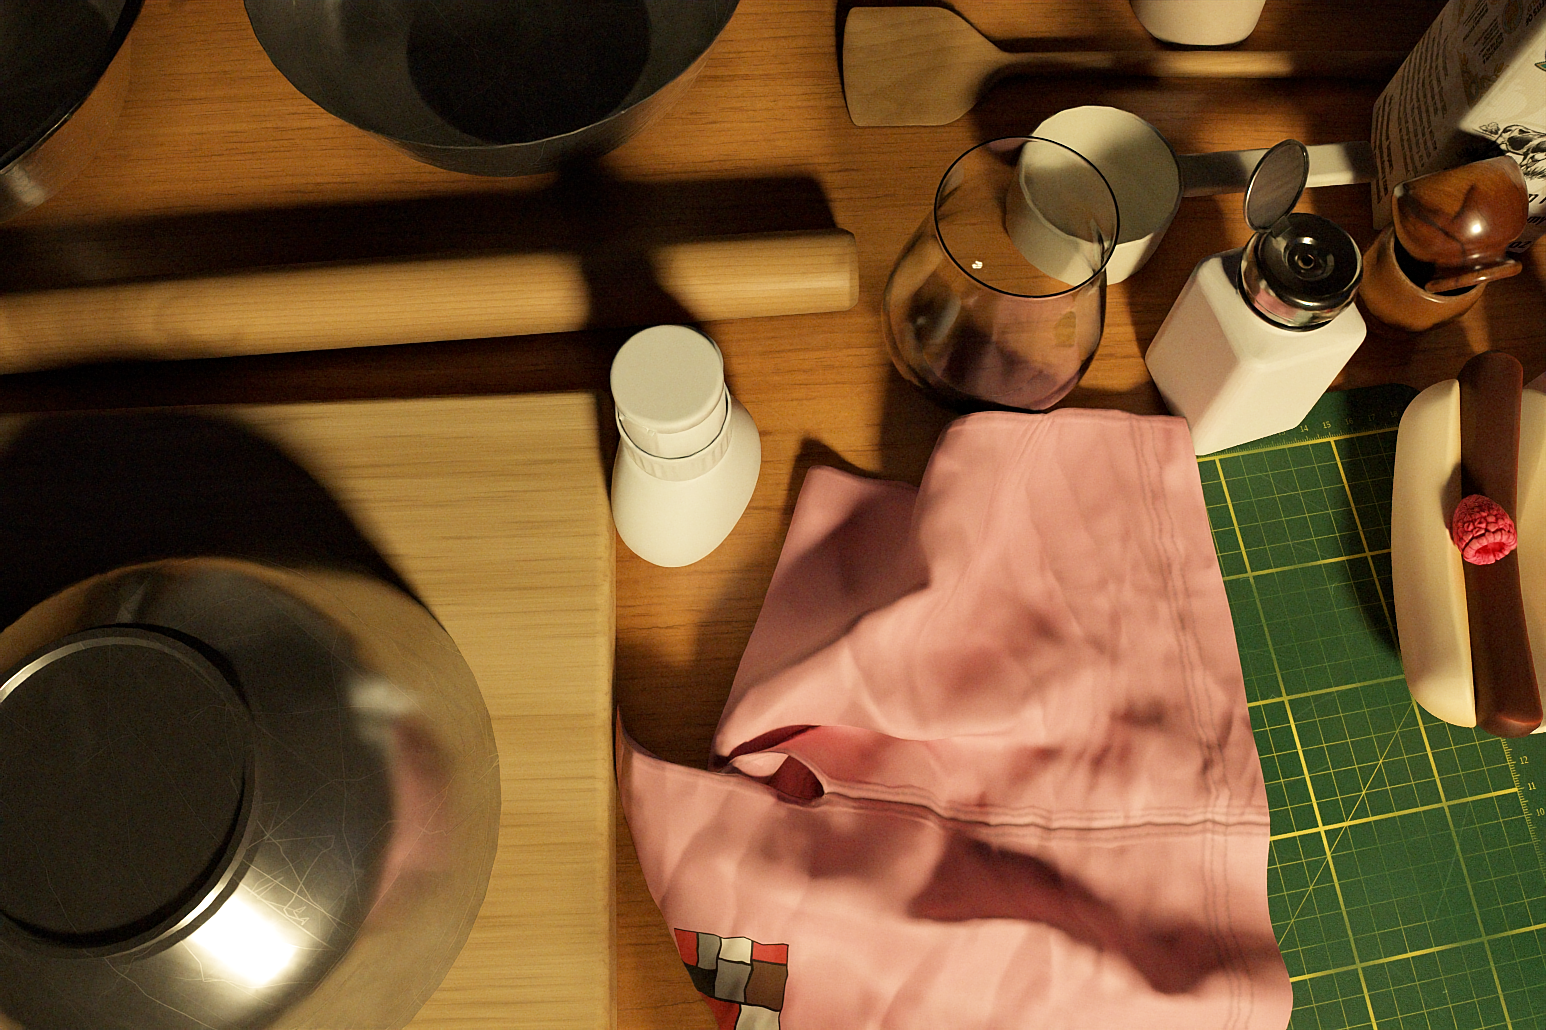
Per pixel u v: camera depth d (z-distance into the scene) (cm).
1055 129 51.5
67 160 51.6
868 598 47.3
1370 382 51.3
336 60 52.8
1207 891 44.6
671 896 43.2
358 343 50.0
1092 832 45.2
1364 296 50.1
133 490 46.9
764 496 49.7
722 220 53.6
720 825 42.3
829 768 44.6
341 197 54.0
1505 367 45.7
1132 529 48.8
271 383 51.3
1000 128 55.0
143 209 53.8
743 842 42.2
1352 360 51.6
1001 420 46.0
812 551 48.1
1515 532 43.2
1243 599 48.2
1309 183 50.2
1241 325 43.6
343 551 46.1
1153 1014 41.5
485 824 42.3
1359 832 45.4
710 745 46.7
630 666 47.6
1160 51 55.1
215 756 35.8
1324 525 49.1
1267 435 49.7
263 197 54.0
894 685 44.8
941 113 54.9
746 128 55.0
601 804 43.4
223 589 39.2
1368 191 54.1
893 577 47.5
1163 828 45.0
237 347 49.5
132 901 34.5
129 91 55.8
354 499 46.7
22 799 35.4
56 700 36.3
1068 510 49.1
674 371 37.9
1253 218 41.4
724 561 48.9
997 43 56.4
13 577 45.8
